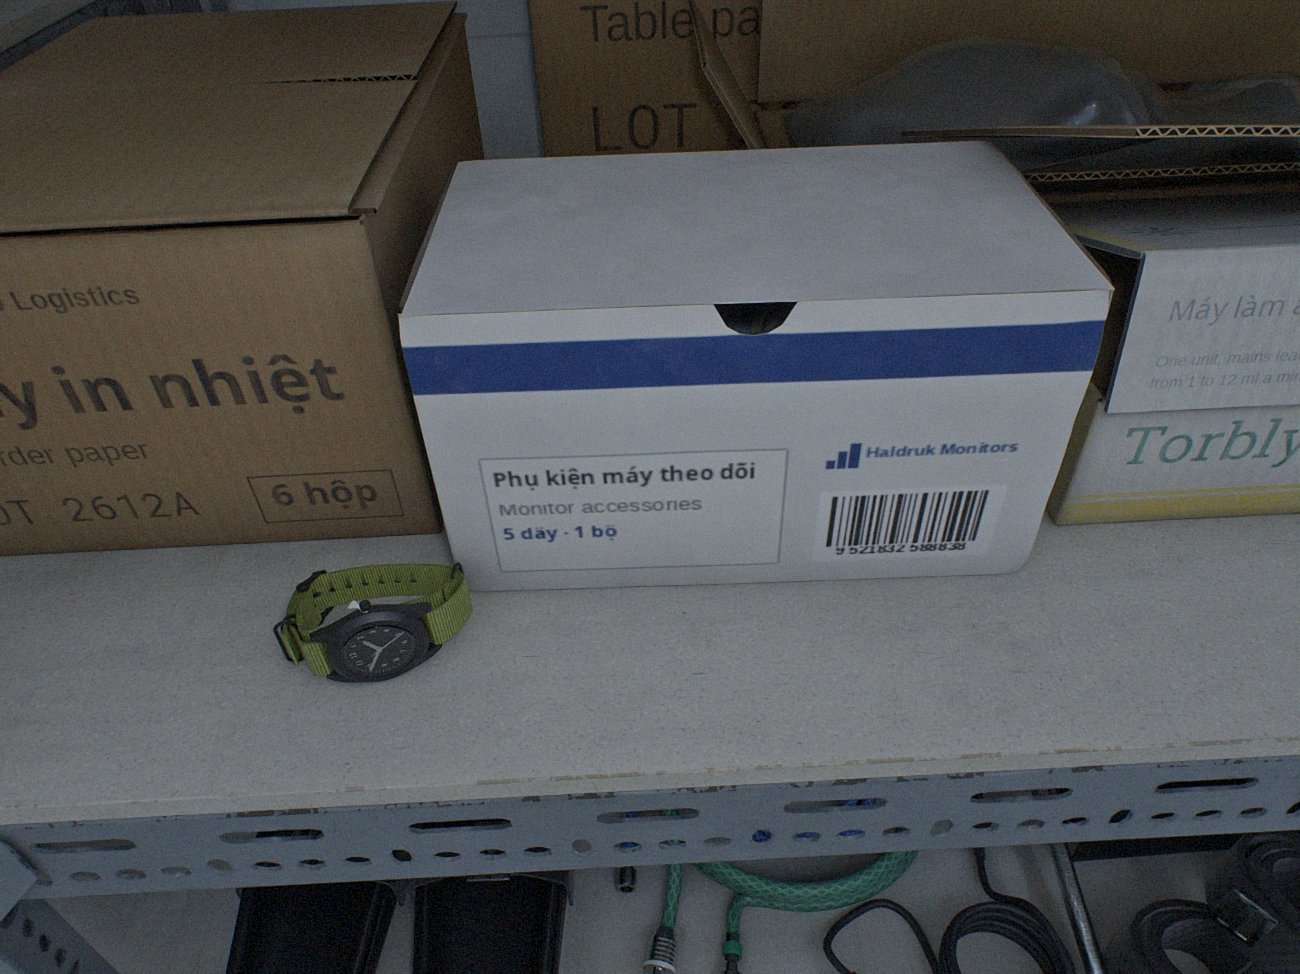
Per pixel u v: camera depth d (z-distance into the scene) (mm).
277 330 365
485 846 368
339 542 441
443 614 369
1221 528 428
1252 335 365
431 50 493
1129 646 376
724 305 483
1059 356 333
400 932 770
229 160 369
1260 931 651
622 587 412
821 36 641
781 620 394
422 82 460
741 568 403
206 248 341
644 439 355
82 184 354
